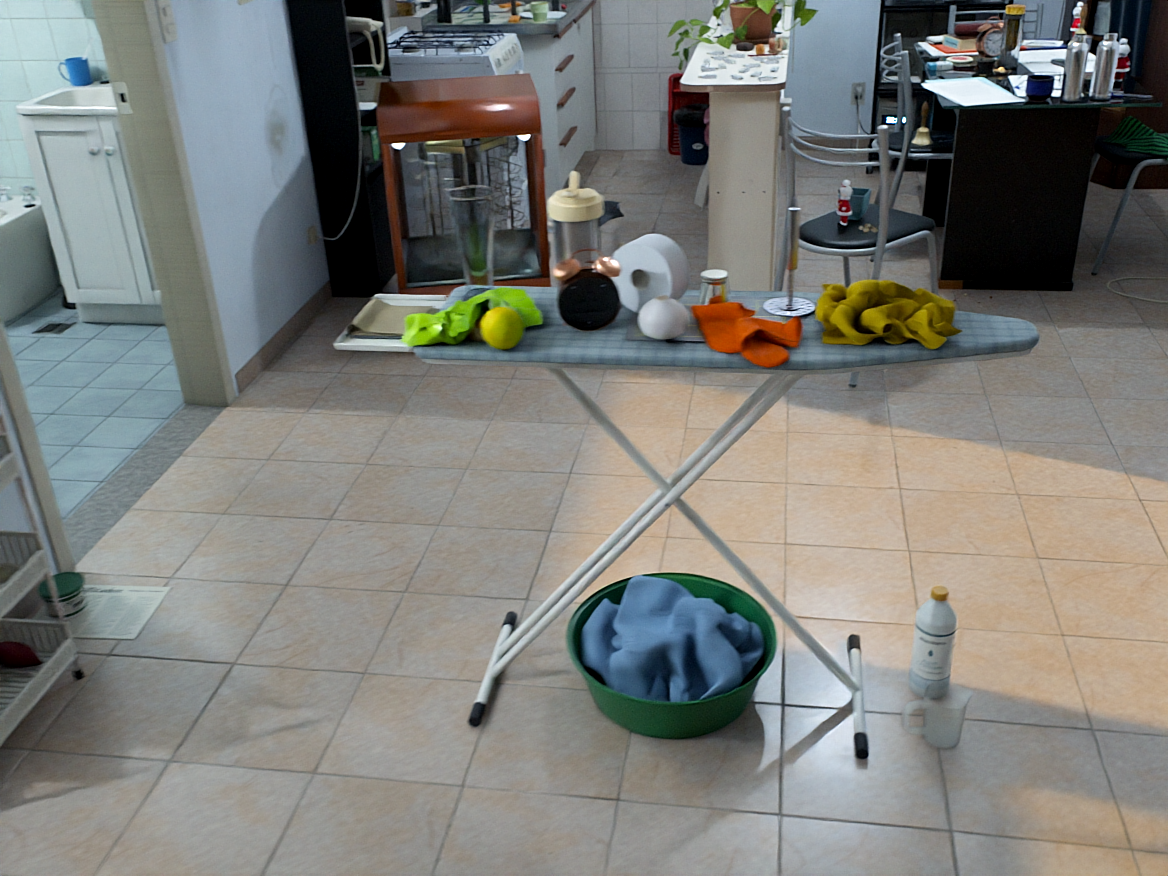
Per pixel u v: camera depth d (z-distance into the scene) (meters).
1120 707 2.450
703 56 4.286
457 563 3.012
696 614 2.417
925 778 2.293
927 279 4.651
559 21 5.233
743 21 4.401
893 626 2.714
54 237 4.387
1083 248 4.887
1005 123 4.234
